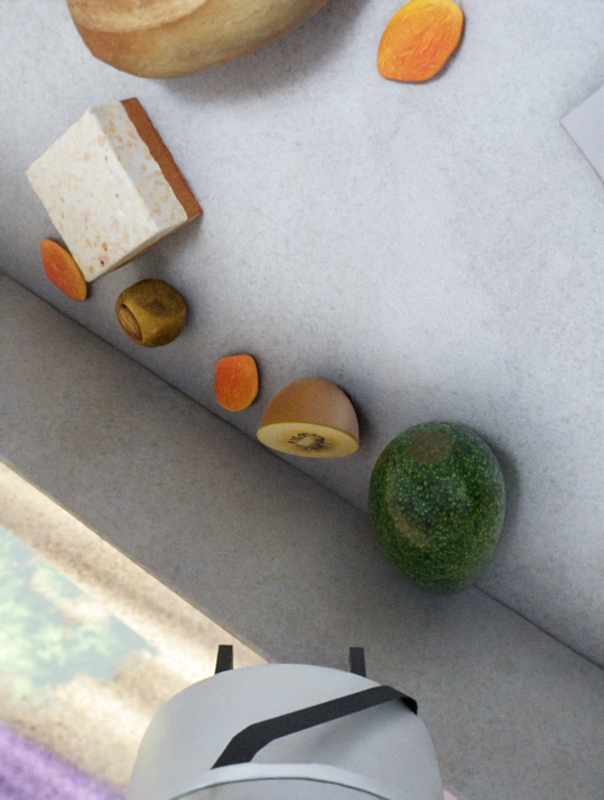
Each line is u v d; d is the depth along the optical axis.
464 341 0.413
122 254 0.456
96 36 0.354
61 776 0.342
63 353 0.532
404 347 0.433
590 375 0.386
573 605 0.450
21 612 0.393
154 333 0.479
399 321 0.428
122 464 0.476
